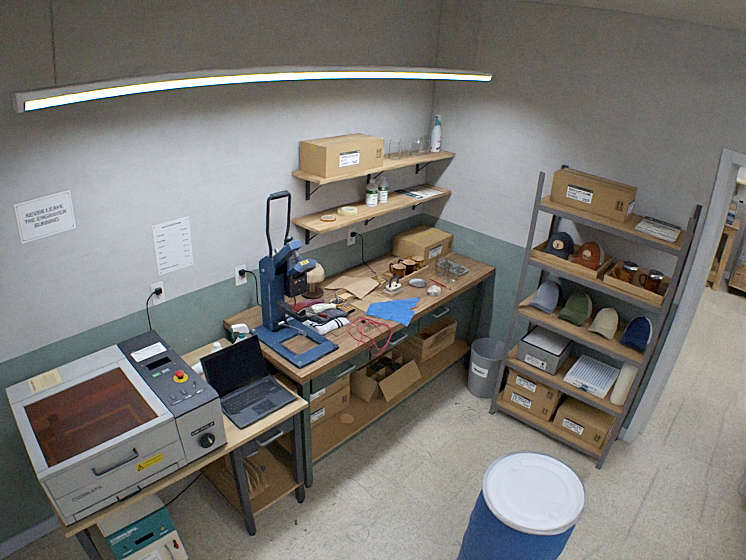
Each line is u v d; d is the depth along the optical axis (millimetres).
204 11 1891
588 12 2433
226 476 2366
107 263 1971
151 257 2144
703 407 3357
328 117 2695
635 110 2452
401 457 2917
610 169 2668
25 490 1870
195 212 2255
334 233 3072
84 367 1798
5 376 1687
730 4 1464
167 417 1617
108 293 2017
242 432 1989
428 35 3083
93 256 1905
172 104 1960
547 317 2869
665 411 3337
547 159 2929
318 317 2559
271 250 2256
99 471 1424
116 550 1657
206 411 1752
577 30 2519
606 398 2747
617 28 2354
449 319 3679
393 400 3081
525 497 1785
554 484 1845
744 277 5313
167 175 2070
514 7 2728
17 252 1612
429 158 3155
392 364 3234
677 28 2124
